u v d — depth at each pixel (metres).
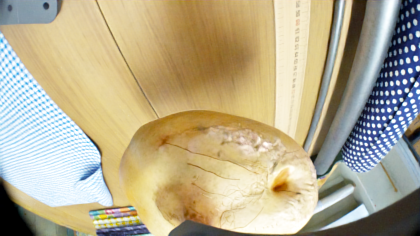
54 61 0.153
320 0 0.195
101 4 0.140
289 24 0.198
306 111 0.328
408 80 0.175
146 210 0.095
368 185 2.106
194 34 0.185
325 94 0.289
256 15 0.189
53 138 0.211
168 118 0.122
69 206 0.367
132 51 0.177
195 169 0.095
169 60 0.195
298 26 0.203
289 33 0.206
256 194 0.096
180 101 0.234
